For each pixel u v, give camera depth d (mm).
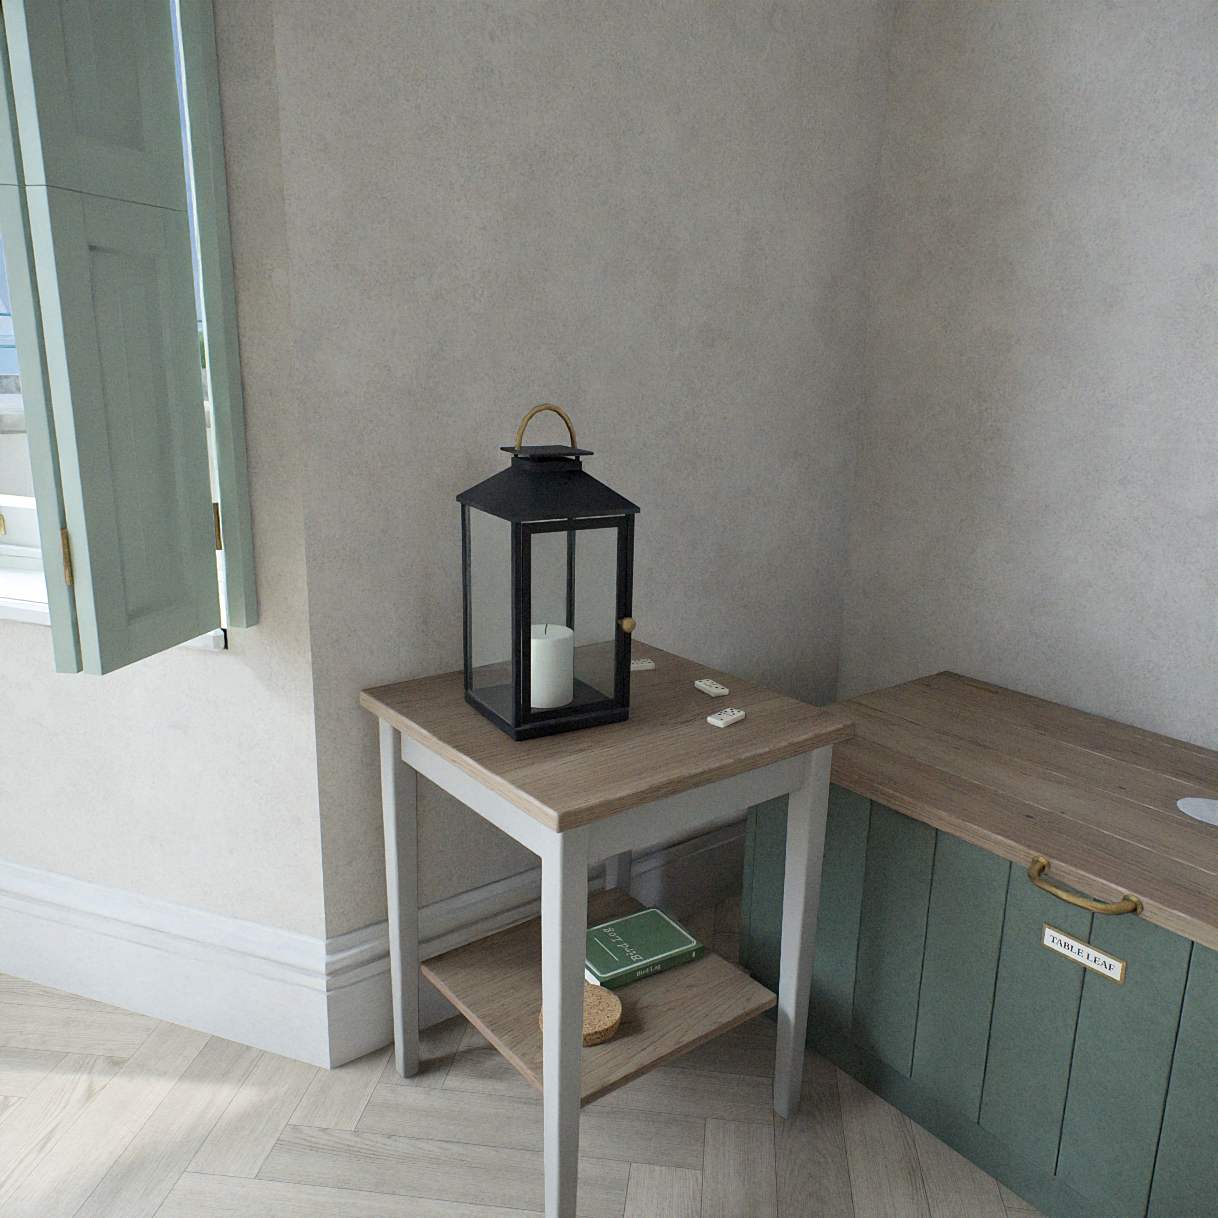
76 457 1065
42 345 1049
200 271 1245
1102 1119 1148
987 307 1655
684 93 1491
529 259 1393
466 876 1551
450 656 1450
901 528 1843
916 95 1703
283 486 1275
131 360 1127
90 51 1041
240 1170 1280
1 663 1522
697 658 1757
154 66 1123
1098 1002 1131
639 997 1340
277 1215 1217
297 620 1315
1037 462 1625
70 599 1112
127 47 1092
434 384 1346
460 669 1465
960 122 1649
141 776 1476
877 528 1884
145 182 1124
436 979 1372
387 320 1288
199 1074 1441
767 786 1217
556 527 1119
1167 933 1060
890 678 1908
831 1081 1453
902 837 1309
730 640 1798
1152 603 1516
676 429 1618
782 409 1754
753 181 1606
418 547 1382
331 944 1423
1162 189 1430
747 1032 1550
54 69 998
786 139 1630
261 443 1272
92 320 1068
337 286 1240
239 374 1251
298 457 1257
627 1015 1304
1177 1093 1077
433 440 1362
